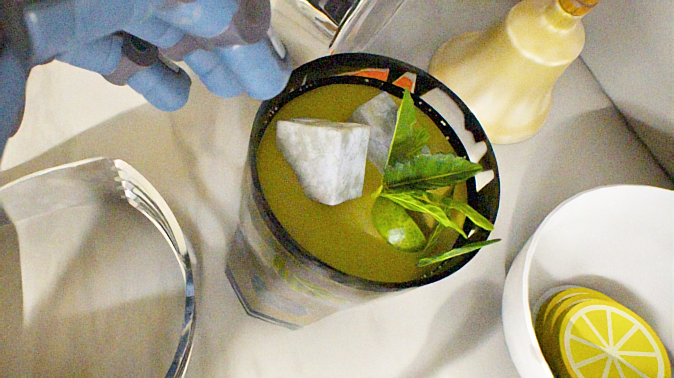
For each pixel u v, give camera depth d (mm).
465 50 345
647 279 318
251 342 287
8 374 263
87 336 274
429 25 374
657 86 352
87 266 285
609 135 369
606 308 300
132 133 313
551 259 313
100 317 278
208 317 287
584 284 323
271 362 285
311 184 190
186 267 240
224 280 295
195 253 297
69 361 269
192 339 265
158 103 147
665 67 346
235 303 292
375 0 281
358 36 306
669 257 312
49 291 278
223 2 90
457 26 378
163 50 135
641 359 294
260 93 106
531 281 310
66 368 268
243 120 328
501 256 328
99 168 259
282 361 287
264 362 285
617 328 297
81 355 271
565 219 296
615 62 367
